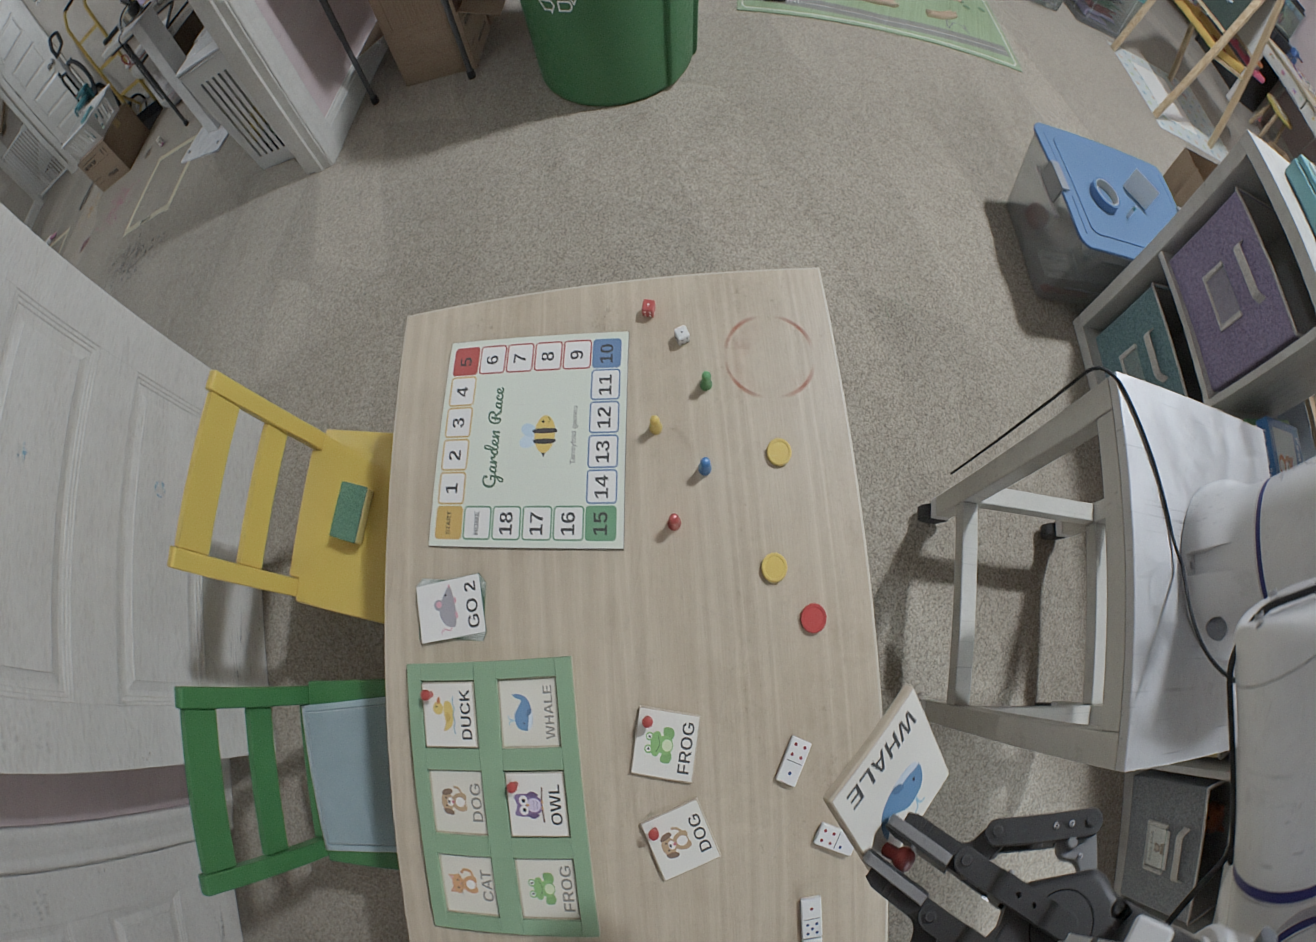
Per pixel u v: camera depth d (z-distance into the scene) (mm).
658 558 587
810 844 501
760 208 1294
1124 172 985
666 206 1308
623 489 605
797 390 627
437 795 526
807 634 558
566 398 636
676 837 506
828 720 534
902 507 1087
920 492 1093
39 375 459
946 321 1193
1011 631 1004
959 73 1446
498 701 550
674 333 643
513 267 1285
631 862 506
